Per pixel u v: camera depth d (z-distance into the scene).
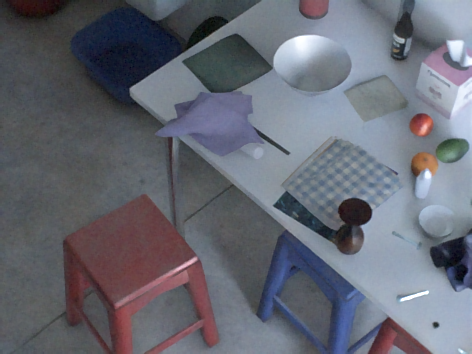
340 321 2.506
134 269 2.466
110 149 3.263
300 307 2.915
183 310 2.905
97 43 3.477
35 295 2.931
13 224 3.081
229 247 3.038
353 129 2.369
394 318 2.080
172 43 3.391
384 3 2.576
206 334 2.768
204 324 2.725
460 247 2.161
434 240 2.181
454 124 2.382
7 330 2.861
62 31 3.587
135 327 2.870
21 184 3.174
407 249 2.167
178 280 2.504
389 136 2.357
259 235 3.066
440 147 2.277
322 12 2.574
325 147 2.328
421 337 2.040
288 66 2.432
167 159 2.641
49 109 3.364
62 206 3.124
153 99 2.420
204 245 3.042
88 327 2.711
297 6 2.620
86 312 2.898
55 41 3.557
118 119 3.341
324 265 2.478
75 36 3.392
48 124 3.325
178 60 2.499
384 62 2.502
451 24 2.430
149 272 2.461
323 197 2.225
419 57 2.513
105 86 3.389
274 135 2.356
